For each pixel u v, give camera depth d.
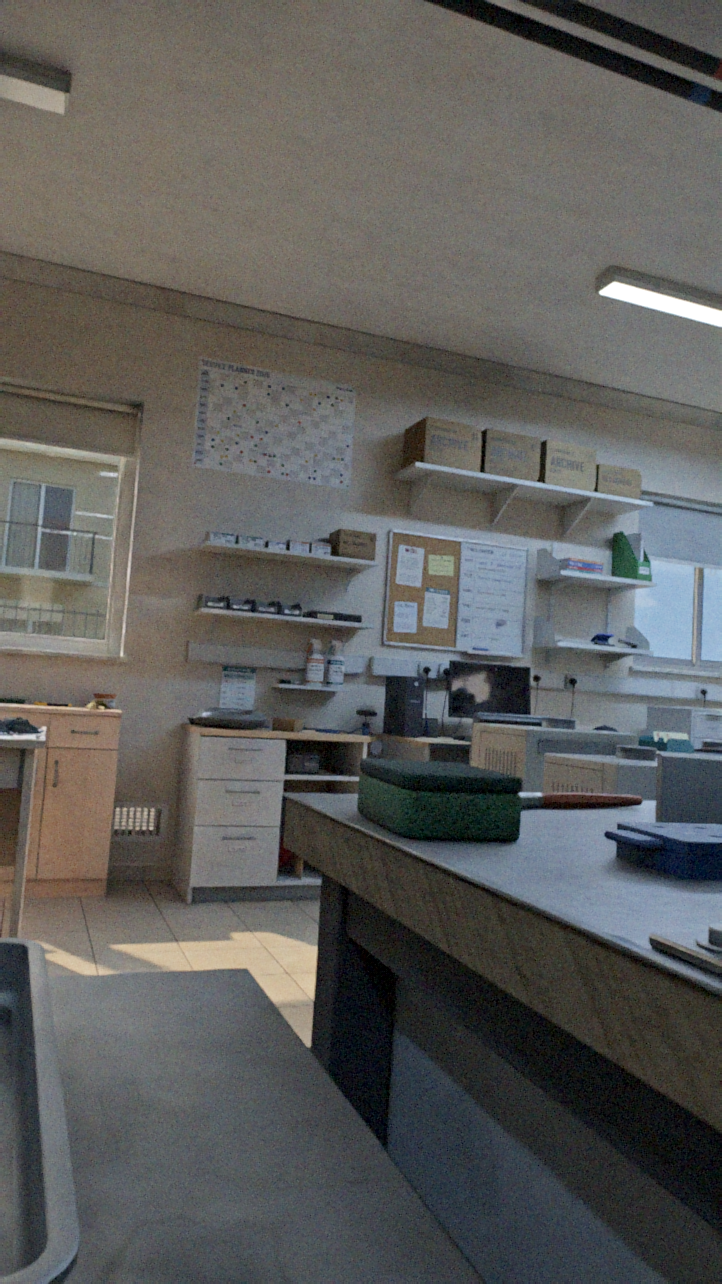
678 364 4.770
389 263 3.873
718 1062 0.219
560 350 4.685
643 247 3.607
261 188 3.361
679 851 0.369
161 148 3.151
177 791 4.224
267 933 3.363
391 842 0.416
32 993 0.395
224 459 4.392
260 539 4.262
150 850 4.164
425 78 2.714
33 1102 0.317
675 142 2.939
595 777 2.089
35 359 4.095
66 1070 0.397
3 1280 0.205
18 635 4.115
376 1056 0.532
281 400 4.515
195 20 2.538
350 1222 0.296
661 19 2.426
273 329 4.506
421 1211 0.305
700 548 5.530
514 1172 0.404
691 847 0.366
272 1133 0.352
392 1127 0.530
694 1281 0.298
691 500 5.501
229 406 4.414
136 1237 0.280
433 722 4.413
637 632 5.091
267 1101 0.380
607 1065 0.292
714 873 0.368
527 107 2.815
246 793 3.847
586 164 3.087
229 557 4.377
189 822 3.862
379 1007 0.535
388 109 2.867
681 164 3.053
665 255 3.658
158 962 2.923
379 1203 0.308
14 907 2.410
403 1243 0.286
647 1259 0.320
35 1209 0.266
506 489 4.793
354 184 3.296
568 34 2.315
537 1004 0.295
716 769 0.497
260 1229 0.289
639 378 5.001
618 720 5.163
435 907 0.372
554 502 5.023
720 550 5.587
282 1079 0.402
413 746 4.052
